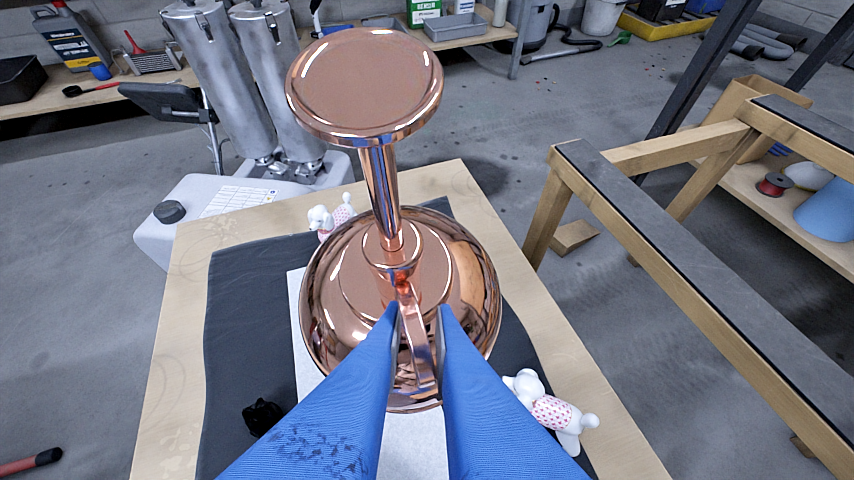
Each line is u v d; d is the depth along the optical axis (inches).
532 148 63.93
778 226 36.64
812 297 42.50
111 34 71.20
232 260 21.44
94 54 66.53
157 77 65.54
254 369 17.01
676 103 42.15
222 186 38.11
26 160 66.85
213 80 37.95
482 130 68.26
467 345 3.63
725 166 32.56
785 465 31.68
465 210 23.65
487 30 75.15
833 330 39.72
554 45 93.21
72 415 36.53
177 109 49.54
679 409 34.96
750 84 41.92
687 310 18.04
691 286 17.55
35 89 62.89
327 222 18.35
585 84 78.82
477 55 90.75
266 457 2.10
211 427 15.35
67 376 39.24
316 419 2.44
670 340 39.60
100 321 43.65
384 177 2.64
